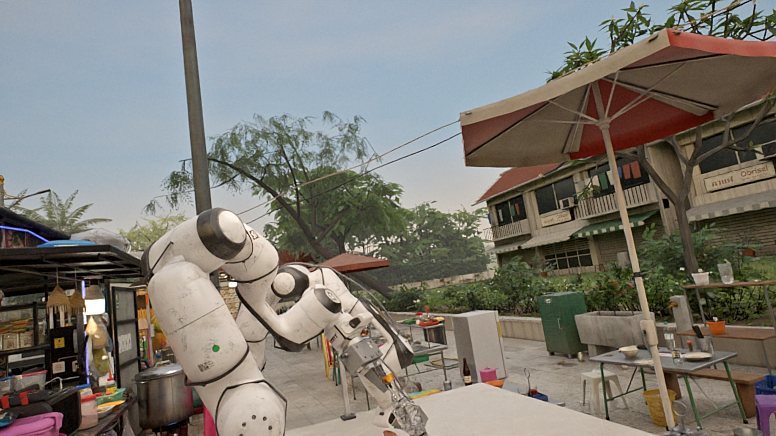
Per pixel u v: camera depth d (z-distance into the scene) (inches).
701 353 138.51
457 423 69.17
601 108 115.11
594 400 162.74
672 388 163.20
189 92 224.36
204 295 30.78
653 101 126.87
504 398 78.46
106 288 158.90
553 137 142.40
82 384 125.05
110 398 117.75
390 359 55.99
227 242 32.63
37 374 132.94
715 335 174.30
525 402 74.49
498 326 234.71
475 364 226.32
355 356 45.25
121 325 168.33
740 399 138.86
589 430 58.82
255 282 39.68
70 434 87.04
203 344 29.85
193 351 29.75
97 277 123.36
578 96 125.26
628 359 147.71
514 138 137.36
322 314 44.68
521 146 142.18
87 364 127.09
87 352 127.81
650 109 130.00
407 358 56.07
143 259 34.16
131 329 180.74
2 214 81.68
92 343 135.59
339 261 444.98
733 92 115.14
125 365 164.86
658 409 141.74
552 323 262.96
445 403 80.75
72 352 152.30
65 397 86.26
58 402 82.83
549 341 266.93
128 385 169.18
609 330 226.91
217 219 32.64
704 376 148.18
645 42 77.87
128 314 178.78
